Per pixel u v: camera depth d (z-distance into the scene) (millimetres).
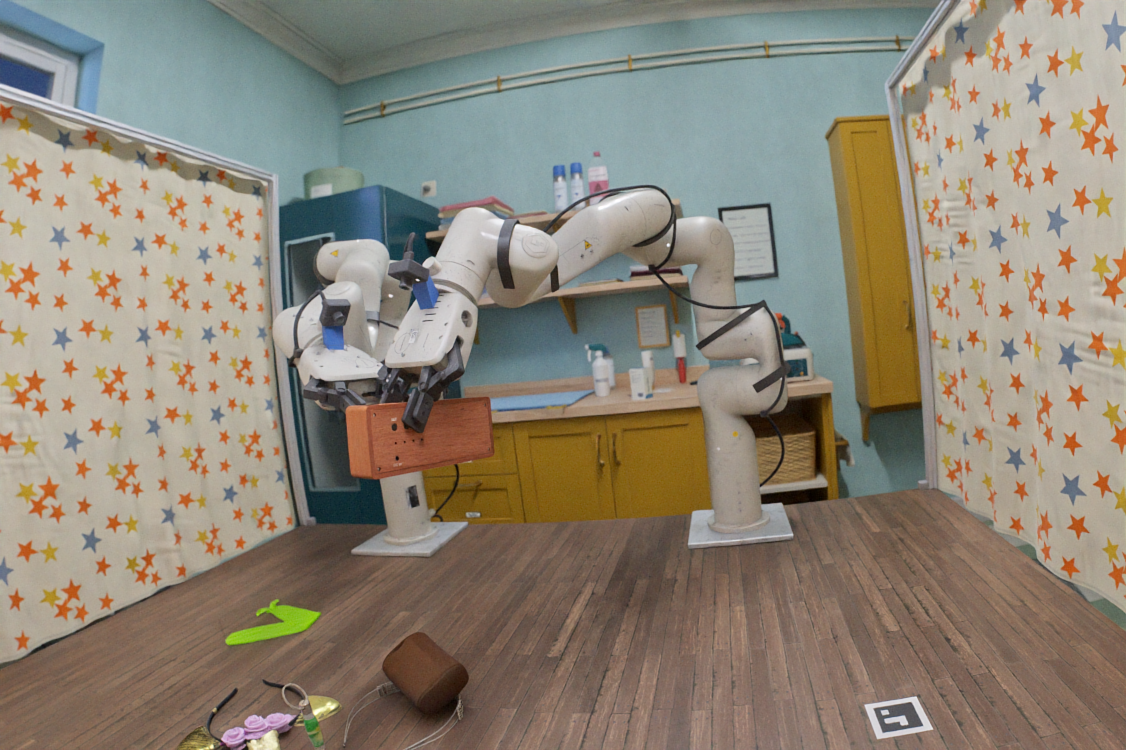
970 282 977
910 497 1157
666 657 660
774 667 614
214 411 1045
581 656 674
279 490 1218
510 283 756
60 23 1123
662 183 2773
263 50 2171
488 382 2817
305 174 2301
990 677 519
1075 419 670
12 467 568
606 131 2778
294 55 2395
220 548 1002
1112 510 605
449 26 2641
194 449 968
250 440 1153
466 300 667
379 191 2154
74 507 671
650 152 2772
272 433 1225
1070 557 678
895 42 2712
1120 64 494
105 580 703
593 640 714
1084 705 434
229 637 674
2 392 566
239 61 2017
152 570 814
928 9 2709
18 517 564
